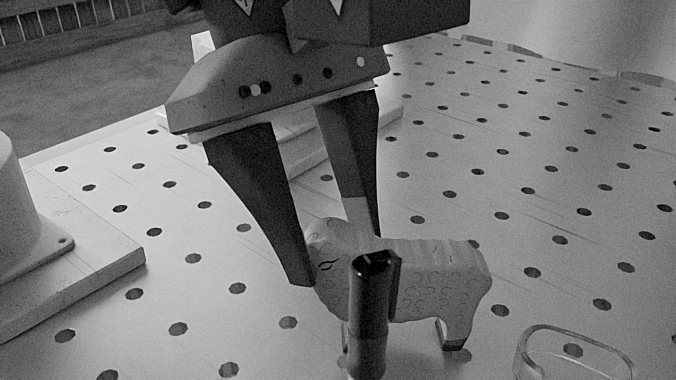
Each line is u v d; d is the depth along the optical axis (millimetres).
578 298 395
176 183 521
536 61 786
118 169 541
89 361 348
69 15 3269
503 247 442
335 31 224
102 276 399
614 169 542
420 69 760
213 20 286
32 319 368
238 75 265
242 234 456
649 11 708
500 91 698
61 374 340
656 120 631
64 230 427
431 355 353
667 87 1162
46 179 496
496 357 351
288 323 385
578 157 561
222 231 459
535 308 387
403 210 484
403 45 841
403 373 341
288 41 285
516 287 404
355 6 213
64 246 410
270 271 418
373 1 207
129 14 3548
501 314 395
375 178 336
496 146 580
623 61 747
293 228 296
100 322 375
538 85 714
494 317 380
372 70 323
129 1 3506
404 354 353
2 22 3025
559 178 528
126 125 625
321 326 373
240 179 286
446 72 754
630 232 459
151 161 553
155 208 486
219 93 259
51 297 374
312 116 573
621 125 620
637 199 499
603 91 699
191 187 514
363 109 328
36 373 341
